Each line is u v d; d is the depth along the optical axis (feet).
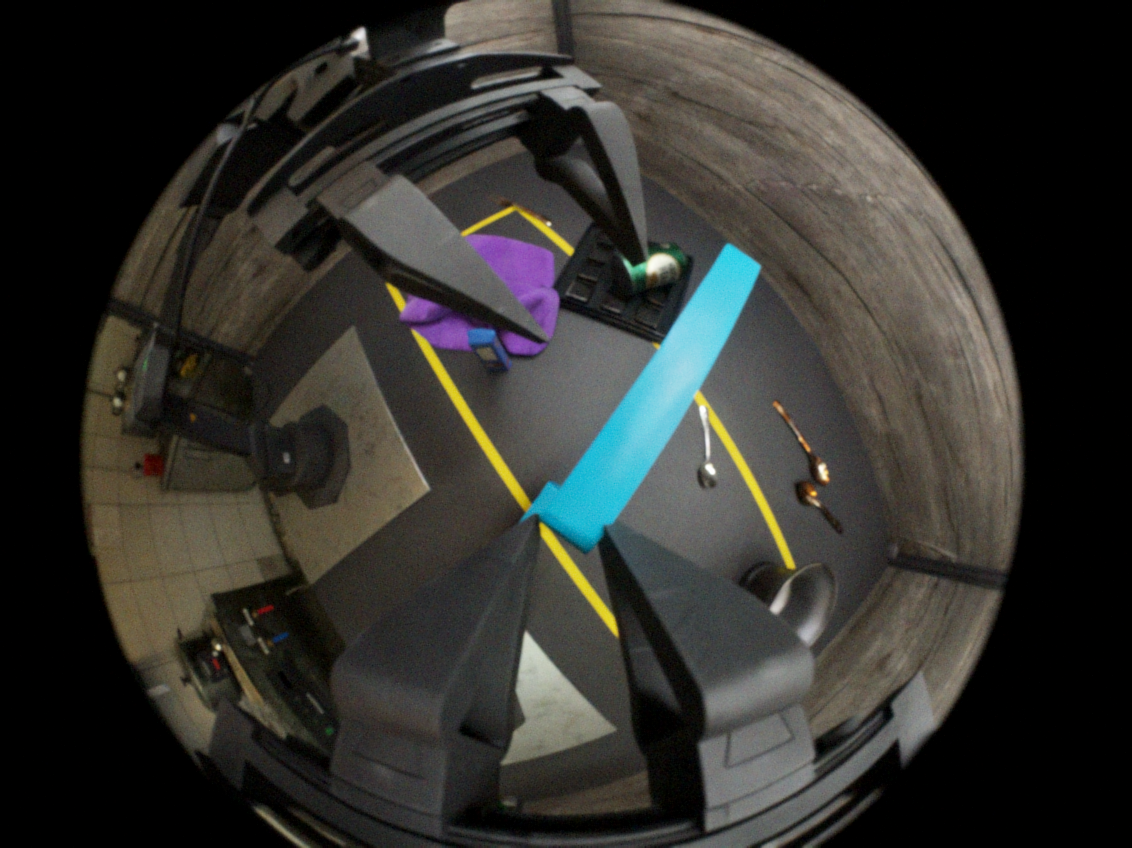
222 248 0.690
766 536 1.351
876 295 0.694
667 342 0.294
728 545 1.369
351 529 1.503
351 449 1.538
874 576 1.209
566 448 1.473
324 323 1.684
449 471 1.510
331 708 1.909
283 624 2.213
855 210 0.462
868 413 1.174
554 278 1.550
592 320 1.512
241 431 0.884
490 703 0.174
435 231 0.195
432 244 0.201
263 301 1.435
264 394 1.706
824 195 0.571
